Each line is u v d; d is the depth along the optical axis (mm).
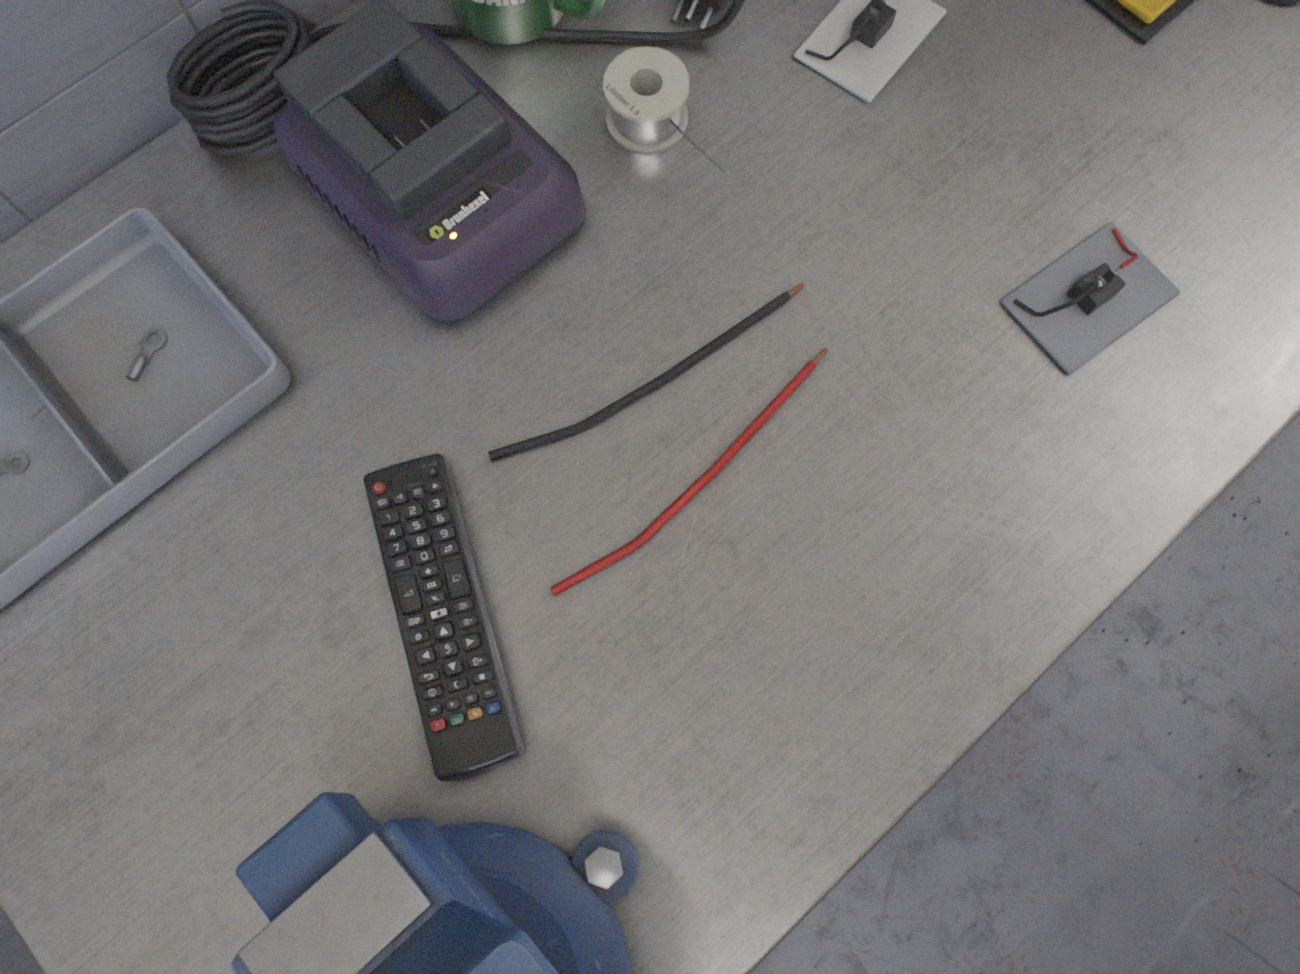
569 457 578
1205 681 1387
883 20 646
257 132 618
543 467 577
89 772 528
